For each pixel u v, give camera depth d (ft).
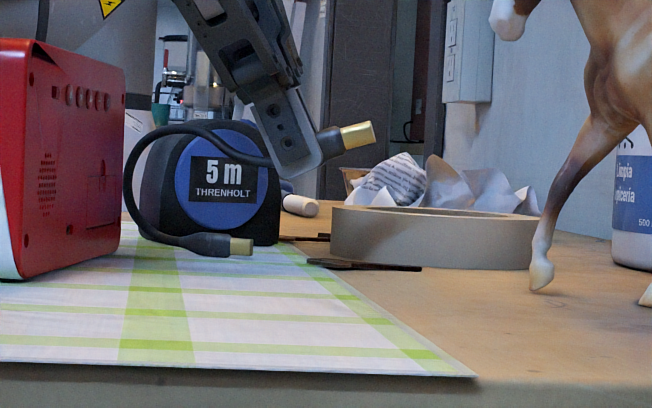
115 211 1.852
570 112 3.694
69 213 1.599
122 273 1.610
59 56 1.526
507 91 4.369
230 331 1.143
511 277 1.900
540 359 1.096
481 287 1.718
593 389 1.005
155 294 1.399
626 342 1.238
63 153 1.560
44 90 1.469
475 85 4.555
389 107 8.814
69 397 0.953
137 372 0.960
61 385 0.952
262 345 1.070
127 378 0.958
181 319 1.205
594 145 1.654
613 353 1.158
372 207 2.250
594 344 1.211
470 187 2.806
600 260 2.375
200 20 1.732
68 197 1.591
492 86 4.568
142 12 3.250
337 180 8.767
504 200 2.827
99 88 1.728
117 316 1.202
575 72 3.668
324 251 2.216
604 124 1.647
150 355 0.986
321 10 9.141
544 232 1.662
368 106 8.776
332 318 1.276
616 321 1.409
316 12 9.840
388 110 8.814
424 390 0.987
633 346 1.212
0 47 1.405
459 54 4.542
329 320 1.259
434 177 2.781
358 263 1.879
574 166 1.660
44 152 1.479
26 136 1.407
